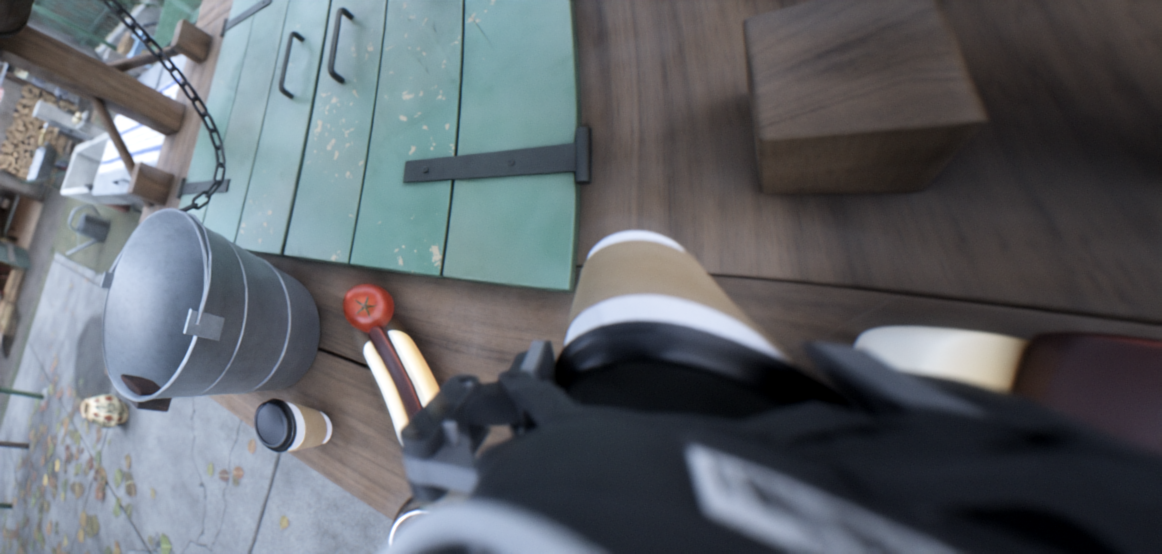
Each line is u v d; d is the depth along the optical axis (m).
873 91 0.167
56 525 2.636
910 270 0.191
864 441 0.063
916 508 0.058
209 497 1.585
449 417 0.125
